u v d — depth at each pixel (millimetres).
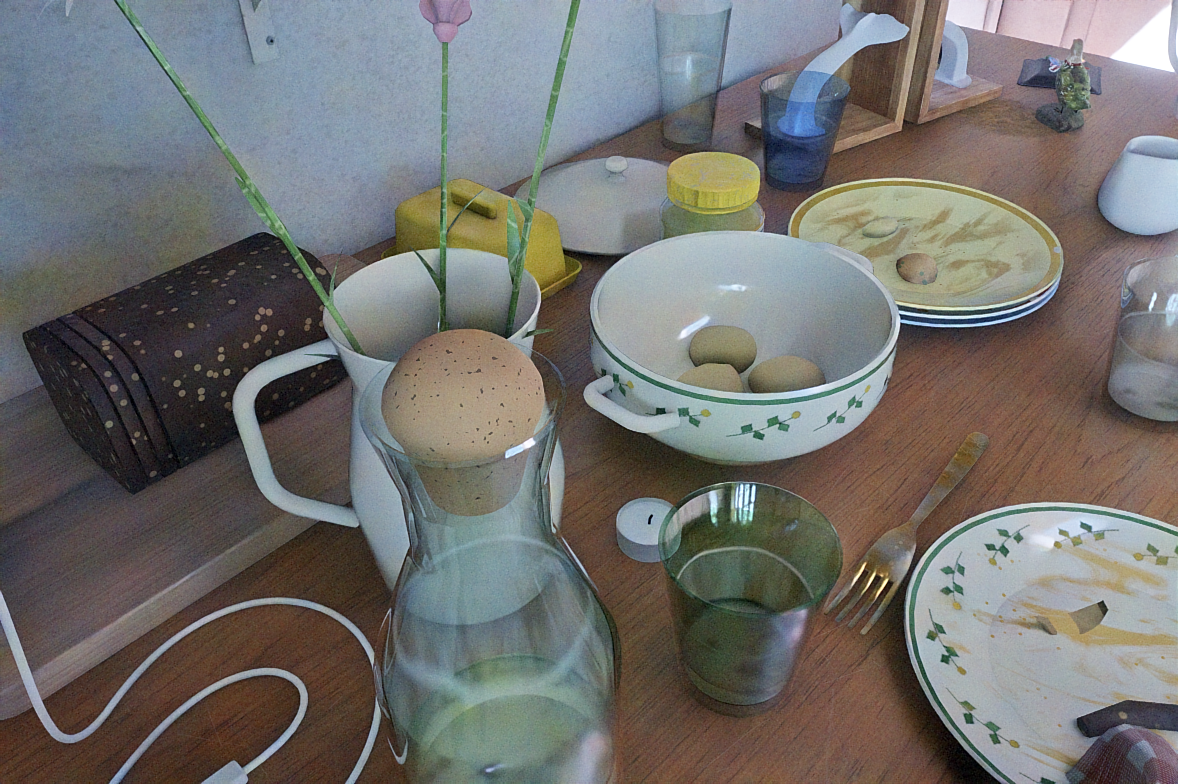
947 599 496
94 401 516
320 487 567
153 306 564
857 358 632
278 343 587
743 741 450
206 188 734
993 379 664
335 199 822
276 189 778
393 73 811
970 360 682
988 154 953
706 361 648
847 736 451
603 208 825
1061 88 975
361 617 515
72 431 595
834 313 657
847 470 595
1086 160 936
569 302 758
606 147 993
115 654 500
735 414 526
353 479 471
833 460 603
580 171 883
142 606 501
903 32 936
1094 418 628
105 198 683
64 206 665
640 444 620
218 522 547
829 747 446
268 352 584
